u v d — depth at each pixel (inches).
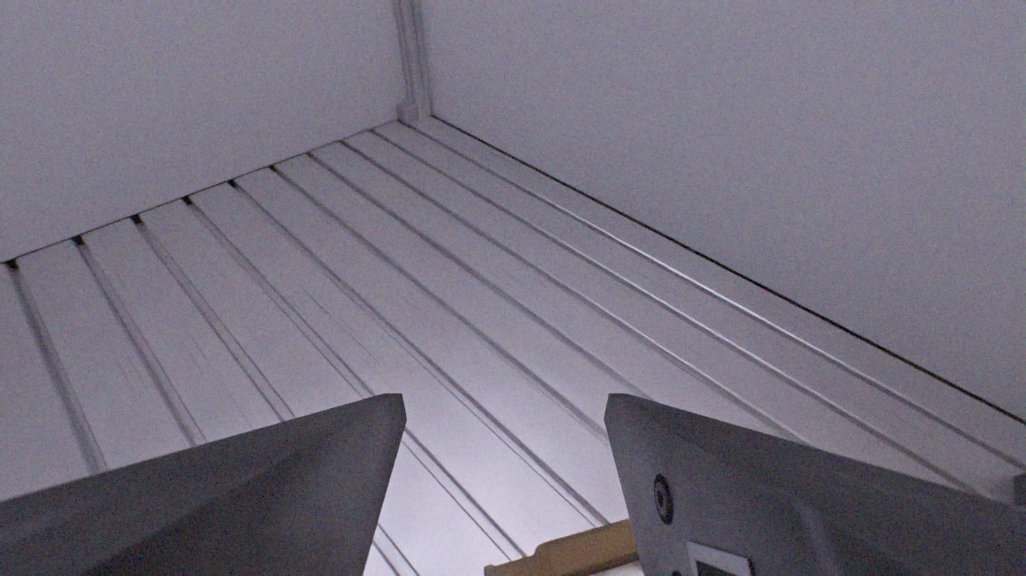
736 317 17.57
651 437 3.09
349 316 16.36
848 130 13.79
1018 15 10.27
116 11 15.90
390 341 15.65
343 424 2.81
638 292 18.64
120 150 18.16
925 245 14.08
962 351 15.05
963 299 14.19
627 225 21.58
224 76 19.61
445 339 15.87
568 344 16.62
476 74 24.06
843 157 14.29
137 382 13.89
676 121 17.57
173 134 19.30
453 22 23.07
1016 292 13.15
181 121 19.27
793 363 16.08
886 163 13.59
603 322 16.93
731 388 15.13
